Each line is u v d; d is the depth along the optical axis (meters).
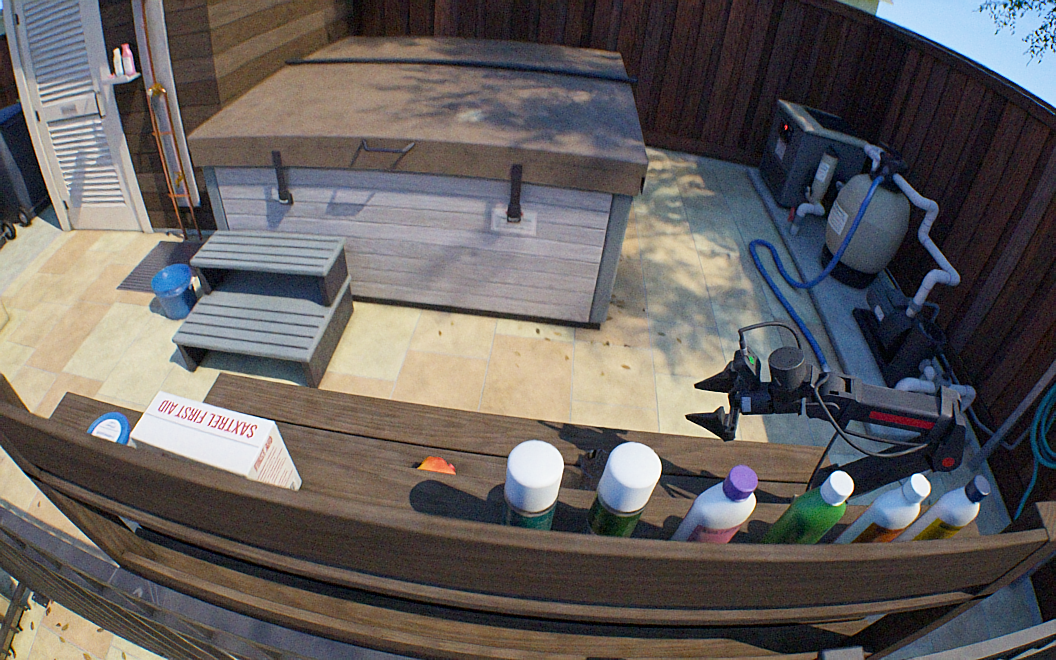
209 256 2.214
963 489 0.473
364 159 2.114
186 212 2.986
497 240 2.396
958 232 2.715
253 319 2.244
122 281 2.713
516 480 0.451
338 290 2.418
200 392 2.187
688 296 3.040
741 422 2.373
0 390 0.439
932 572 0.438
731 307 3.011
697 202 3.958
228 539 0.519
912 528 0.530
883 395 0.750
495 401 2.344
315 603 0.804
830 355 2.786
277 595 0.801
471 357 2.529
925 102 2.998
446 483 0.614
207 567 0.810
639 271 3.175
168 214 3.000
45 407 1.951
